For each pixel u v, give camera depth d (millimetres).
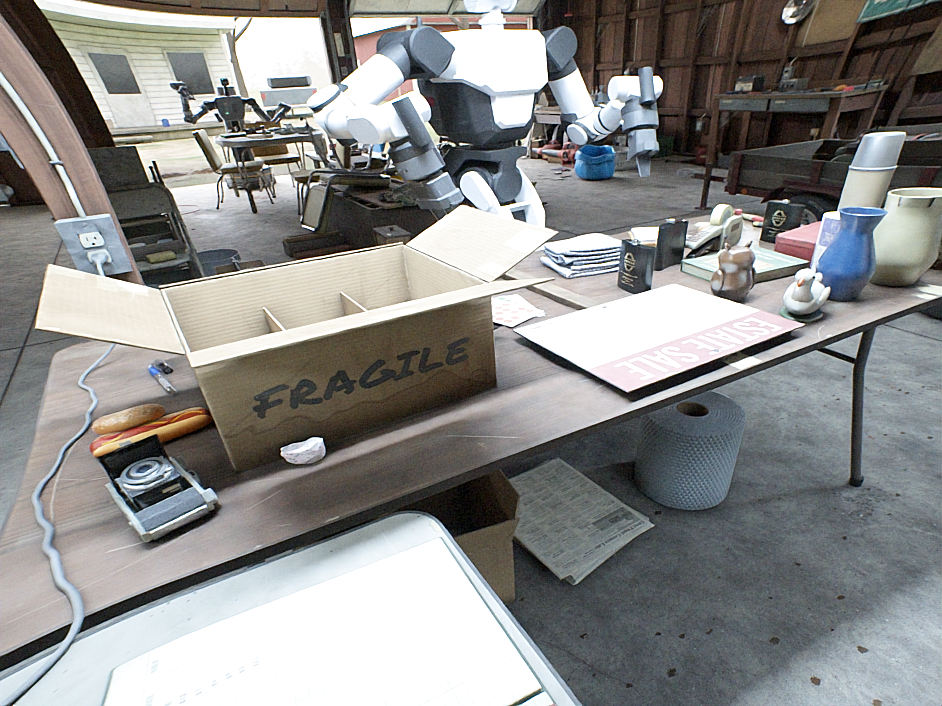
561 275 1334
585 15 8234
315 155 6171
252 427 686
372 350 723
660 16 7096
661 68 7423
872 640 1174
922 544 1384
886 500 1513
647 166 1456
